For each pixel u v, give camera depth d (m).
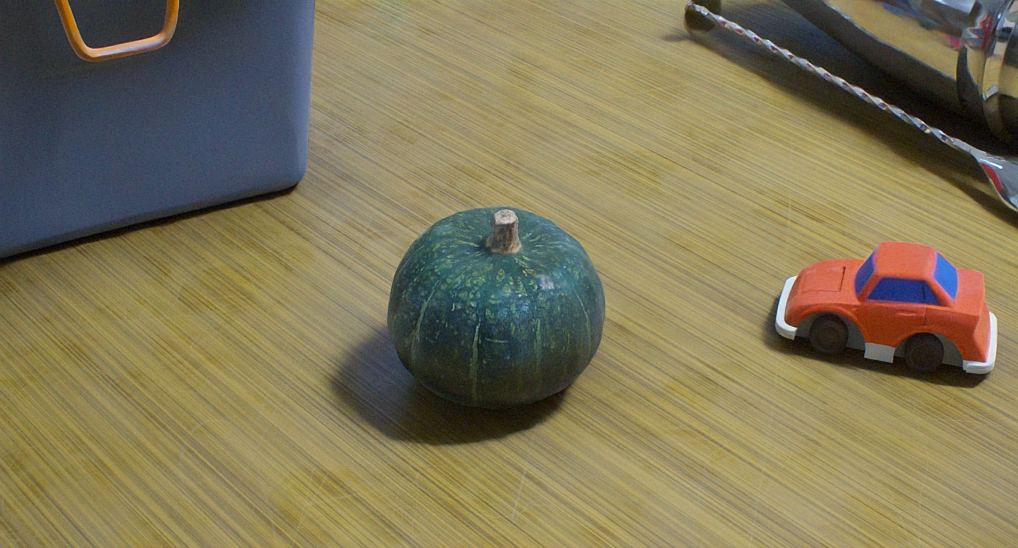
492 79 0.718
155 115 0.573
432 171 0.640
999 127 0.650
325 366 0.521
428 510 0.460
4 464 0.472
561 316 0.480
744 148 0.664
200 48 0.568
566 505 0.463
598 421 0.498
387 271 0.573
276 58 0.584
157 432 0.488
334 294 0.559
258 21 0.573
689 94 0.709
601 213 0.613
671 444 0.489
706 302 0.559
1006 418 0.503
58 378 0.512
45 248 0.583
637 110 0.693
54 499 0.459
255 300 0.555
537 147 0.660
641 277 0.573
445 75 0.721
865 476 0.476
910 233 0.605
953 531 0.454
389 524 0.454
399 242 0.591
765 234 0.602
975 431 0.496
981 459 0.484
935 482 0.474
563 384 0.491
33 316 0.543
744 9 0.798
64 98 0.551
